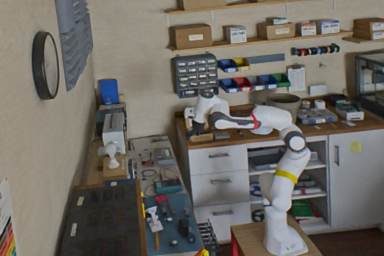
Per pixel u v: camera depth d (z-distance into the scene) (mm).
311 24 2742
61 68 1586
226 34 2829
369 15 2913
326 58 2955
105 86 2880
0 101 806
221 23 2902
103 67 2934
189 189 2614
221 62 2862
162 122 3005
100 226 1303
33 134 1040
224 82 2952
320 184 2625
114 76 2946
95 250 1105
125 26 2892
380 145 2475
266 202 1823
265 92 2985
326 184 2540
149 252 1714
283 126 1732
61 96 1518
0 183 753
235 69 2773
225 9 2887
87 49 2350
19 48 993
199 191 2499
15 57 949
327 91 2993
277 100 2732
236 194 2506
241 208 2521
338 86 2988
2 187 761
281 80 2958
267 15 2899
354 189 2516
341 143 2468
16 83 934
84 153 2007
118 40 2906
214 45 2743
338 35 2931
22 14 1058
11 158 838
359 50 2950
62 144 1434
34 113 1074
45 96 1147
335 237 2580
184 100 2983
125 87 2960
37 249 962
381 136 2466
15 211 827
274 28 2720
